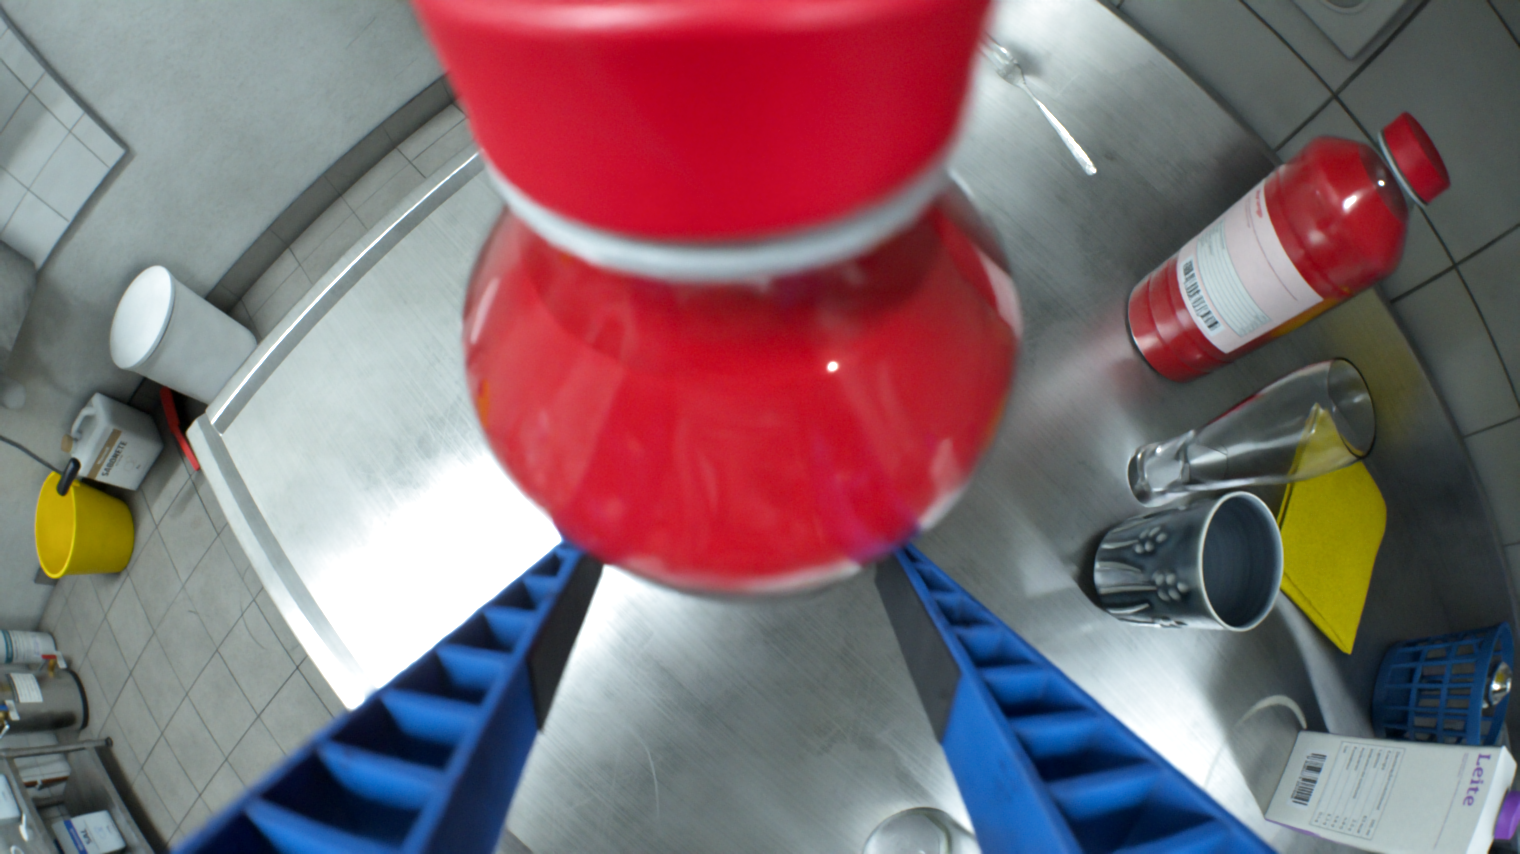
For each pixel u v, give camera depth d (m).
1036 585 0.306
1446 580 0.300
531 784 0.264
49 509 0.835
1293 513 0.316
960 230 0.061
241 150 0.965
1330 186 0.173
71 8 0.360
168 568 1.041
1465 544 0.266
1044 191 0.373
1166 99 0.322
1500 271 0.163
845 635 0.295
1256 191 0.226
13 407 0.553
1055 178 0.378
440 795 0.057
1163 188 0.380
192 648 1.000
